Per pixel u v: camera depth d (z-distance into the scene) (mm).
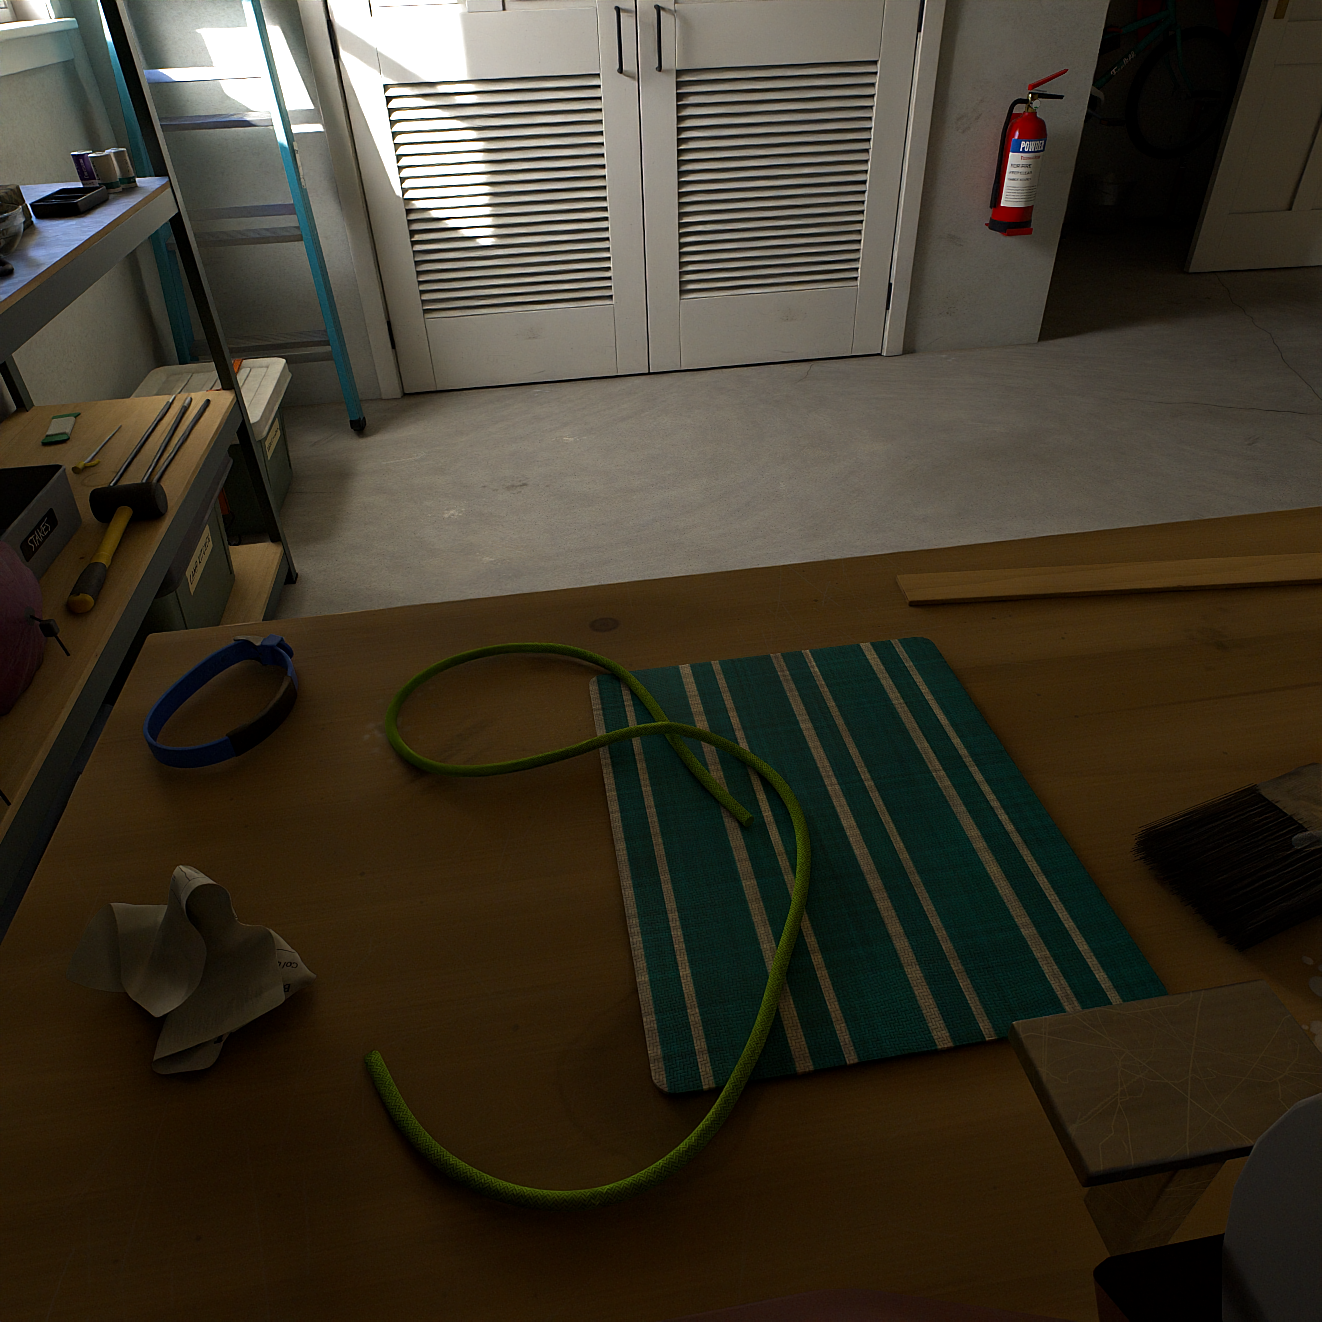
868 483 2593
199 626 1802
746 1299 250
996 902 347
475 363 3178
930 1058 302
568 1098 295
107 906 334
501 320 3107
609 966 333
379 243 2911
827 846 371
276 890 365
